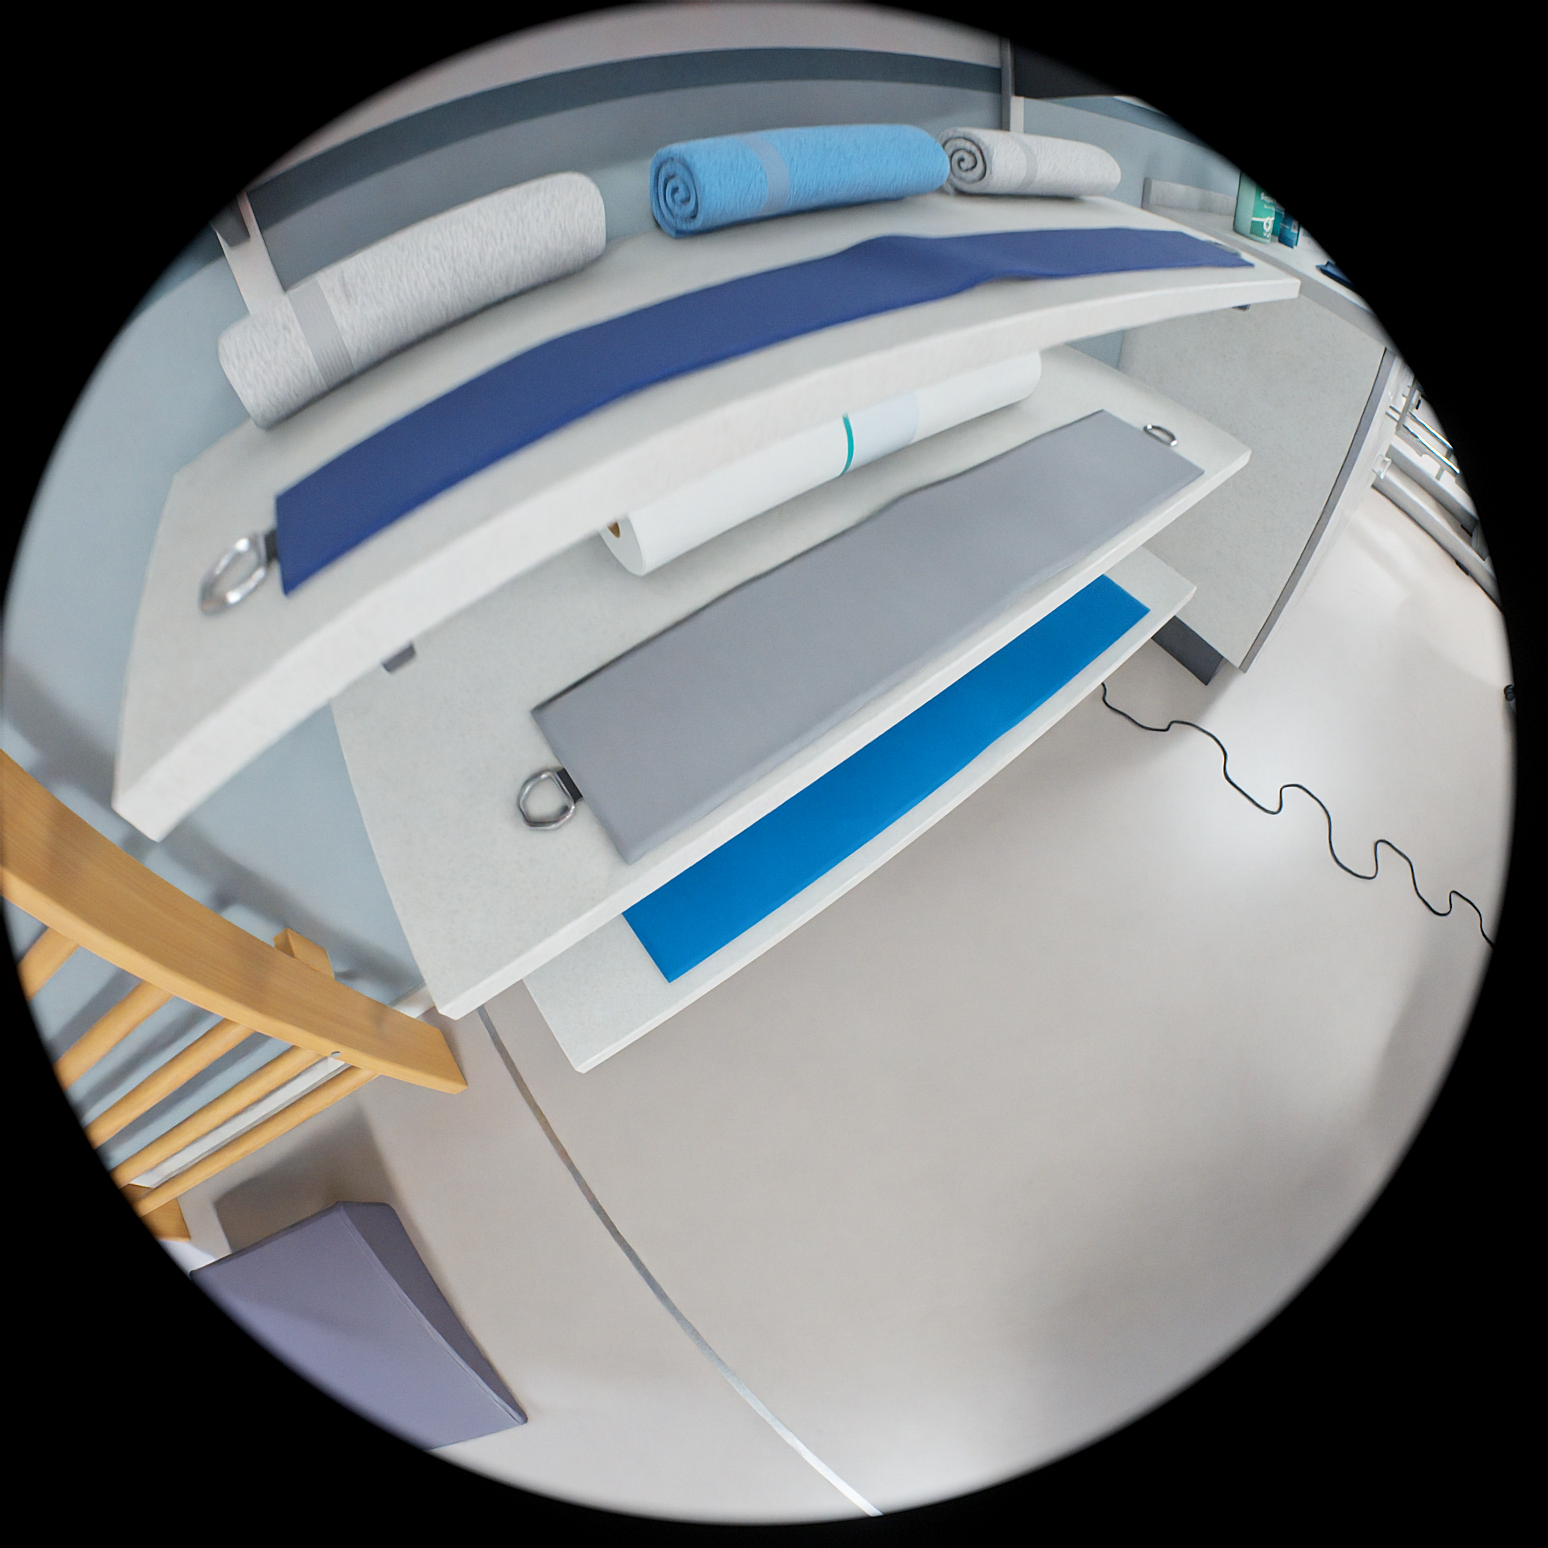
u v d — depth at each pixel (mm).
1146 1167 764
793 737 448
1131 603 828
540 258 307
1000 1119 853
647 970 640
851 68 371
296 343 248
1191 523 1037
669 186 341
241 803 561
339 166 252
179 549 244
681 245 373
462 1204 838
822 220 392
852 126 347
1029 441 620
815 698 462
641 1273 774
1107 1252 701
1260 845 1015
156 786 163
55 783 374
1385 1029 761
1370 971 831
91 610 333
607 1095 935
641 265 351
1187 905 983
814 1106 902
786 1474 553
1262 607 985
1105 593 841
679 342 248
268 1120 752
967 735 736
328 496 221
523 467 212
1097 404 676
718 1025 984
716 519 521
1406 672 1171
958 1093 885
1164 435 637
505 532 201
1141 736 1173
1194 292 320
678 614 527
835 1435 592
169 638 199
